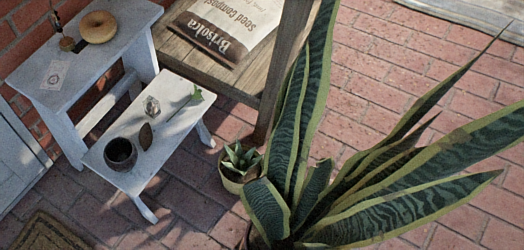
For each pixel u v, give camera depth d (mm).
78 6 1037
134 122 1071
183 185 1228
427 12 1474
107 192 1246
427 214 363
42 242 1175
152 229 1165
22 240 1184
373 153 617
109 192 1245
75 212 1222
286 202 788
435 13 1467
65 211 1230
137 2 953
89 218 1206
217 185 1215
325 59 538
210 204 1185
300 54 494
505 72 1308
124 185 975
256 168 1113
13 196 1236
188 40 1229
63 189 1270
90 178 1279
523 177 1121
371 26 1481
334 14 481
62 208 1235
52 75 858
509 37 1370
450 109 1261
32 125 1136
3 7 848
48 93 832
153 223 1168
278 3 1196
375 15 1509
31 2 904
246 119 1328
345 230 542
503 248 1030
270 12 1183
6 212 1247
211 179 1228
